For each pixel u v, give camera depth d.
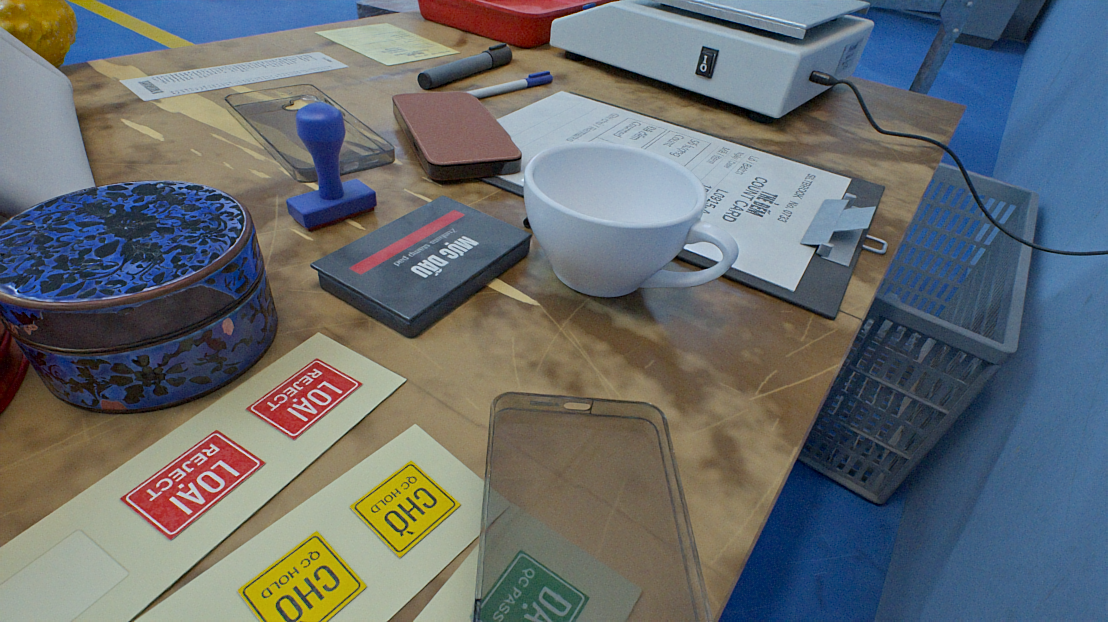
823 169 0.508
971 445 0.969
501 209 0.406
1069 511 0.587
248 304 0.255
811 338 0.326
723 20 0.612
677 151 0.506
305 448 0.236
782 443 0.264
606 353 0.300
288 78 0.566
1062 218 1.169
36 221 0.241
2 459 0.220
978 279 1.396
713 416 0.273
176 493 0.214
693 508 0.233
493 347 0.295
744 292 0.355
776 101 0.565
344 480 0.227
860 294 0.366
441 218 0.361
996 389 0.999
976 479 0.869
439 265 0.321
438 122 0.471
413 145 0.456
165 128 0.454
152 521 0.205
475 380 0.276
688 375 0.293
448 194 0.415
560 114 0.549
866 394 1.056
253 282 0.258
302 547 0.204
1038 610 0.549
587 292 0.332
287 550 0.203
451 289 0.306
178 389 0.243
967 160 2.700
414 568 0.202
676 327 0.322
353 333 0.293
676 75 0.618
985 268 1.378
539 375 0.283
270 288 0.287
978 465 0.891
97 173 0.391
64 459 0.223
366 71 0.604
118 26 3.035
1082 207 1.082
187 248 0.236
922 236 2.062
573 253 0.298
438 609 0.192
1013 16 5.095
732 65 0.576
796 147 0.553
